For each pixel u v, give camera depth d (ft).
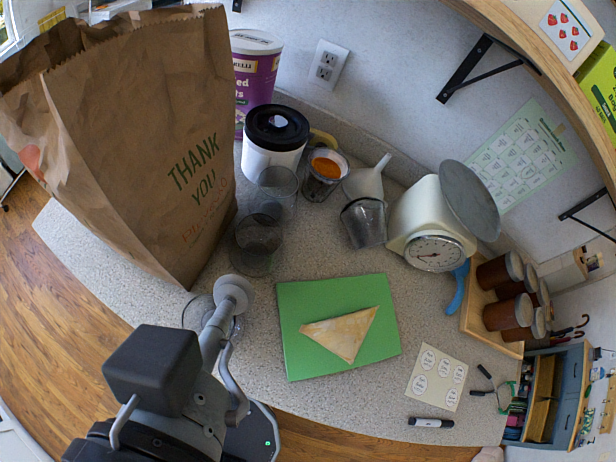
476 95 1.096
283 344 1.175
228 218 1.319
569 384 2.299
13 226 2.939
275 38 1.173
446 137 1.457
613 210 0.827
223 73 0.621
